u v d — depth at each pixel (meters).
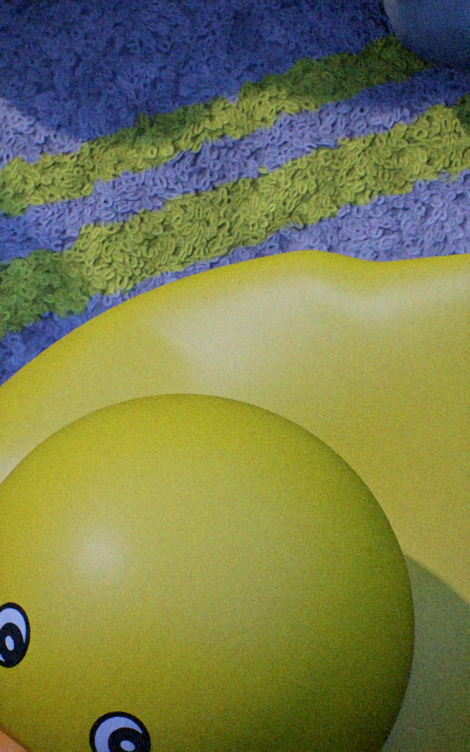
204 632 0.162
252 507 0.167
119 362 0.210
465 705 0.195
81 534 0.166
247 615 0.163
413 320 0.202
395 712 0.178
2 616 0.168
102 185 0.376
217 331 0.209
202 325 0.210
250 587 0.164
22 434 0.207
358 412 0.203
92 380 0.209
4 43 0.383
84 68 0.382
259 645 0.163
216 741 0.164
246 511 0.167
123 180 0.376
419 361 0.201
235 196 0.376
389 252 0.374
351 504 0.175
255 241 0.374
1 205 0.374
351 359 0.204
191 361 0.209
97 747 0.165
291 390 0.205
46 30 0.384
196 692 0.162
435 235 0.375
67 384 0.210
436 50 0.361
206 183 0.377
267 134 0.380
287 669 0.165
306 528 0.169
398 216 0.376
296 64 0.384
